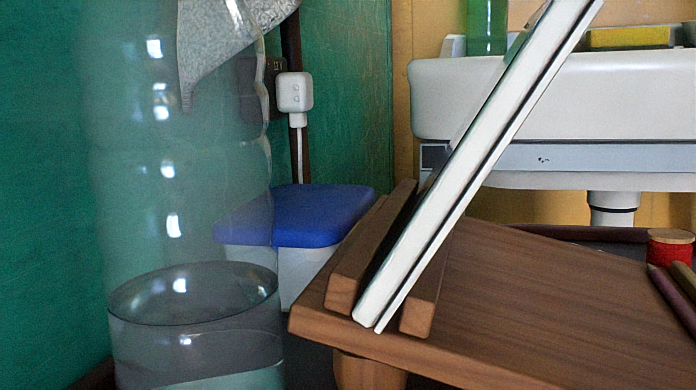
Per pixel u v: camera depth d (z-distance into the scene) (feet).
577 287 0.968
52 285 0.870
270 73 1.477
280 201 1.349
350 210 1.244
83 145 0.932
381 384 0.735
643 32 2.655
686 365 0.766
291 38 1.673
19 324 0.810
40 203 0.844
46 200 0.855
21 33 0.804
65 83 0.890
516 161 1.923
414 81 1.923
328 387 0.910
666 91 1.718
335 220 1.166
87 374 0.906
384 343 0.694
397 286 0.655
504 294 0.876
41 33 0.840
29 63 0.819
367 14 2.995
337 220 1.165
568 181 2.010
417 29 3.630
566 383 0.660
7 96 0.783
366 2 2.968
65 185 0.893
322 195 1.395
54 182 0.871
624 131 1.772
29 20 0.818
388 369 0.735
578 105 1.788
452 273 0.916
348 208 1.259
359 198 1.349
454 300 0.819
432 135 1.934
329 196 1.381
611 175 1.958
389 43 3.590
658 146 1.804
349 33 2.638
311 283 0.779
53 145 0.867
